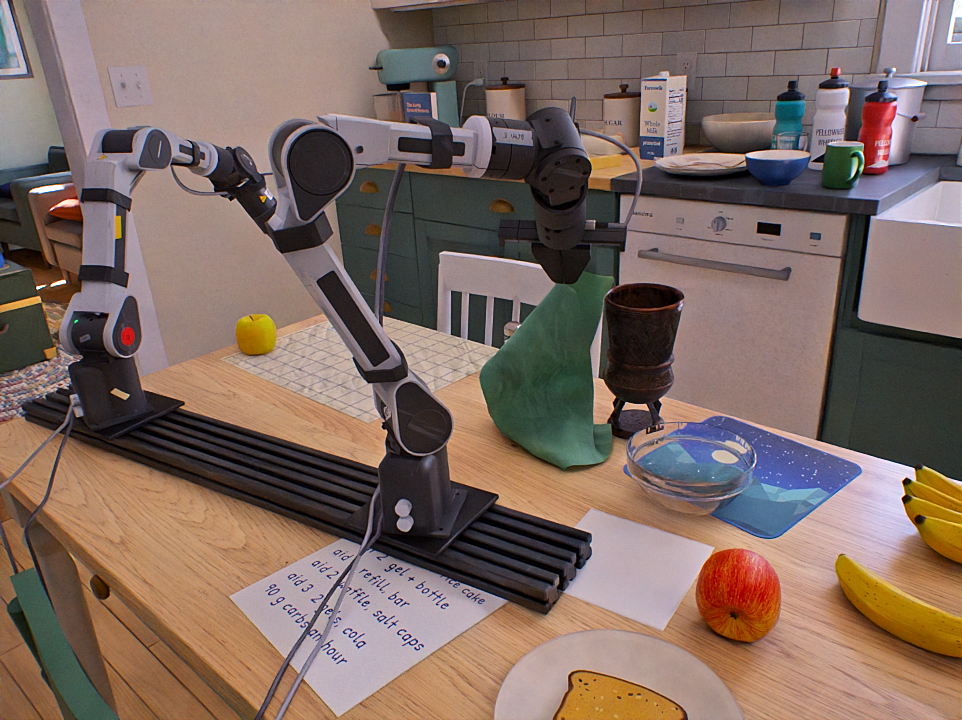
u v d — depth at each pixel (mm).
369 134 675
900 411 1777
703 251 1972
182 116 2458
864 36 2103
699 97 2469
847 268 1763
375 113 2895
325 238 678
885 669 667
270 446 1038
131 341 1105
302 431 1140
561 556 786
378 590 796
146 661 1758
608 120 2549
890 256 1634
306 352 1435
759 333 1941
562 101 2825
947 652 667
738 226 1883
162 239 2500
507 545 805
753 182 1888
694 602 755
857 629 711
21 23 5498
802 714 628
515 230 903
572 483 966
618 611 749
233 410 1221
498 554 792
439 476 826
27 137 5683
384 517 823
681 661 664
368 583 807
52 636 578
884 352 1750
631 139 2547
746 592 670
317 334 1522
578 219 843
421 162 711
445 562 799
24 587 634
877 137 1848
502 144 726
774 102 2317
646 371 1010
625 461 1008
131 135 1120
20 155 5676
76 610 1308
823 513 879
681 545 838
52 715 1631
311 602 785
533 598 754
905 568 785
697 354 2085
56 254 4573
